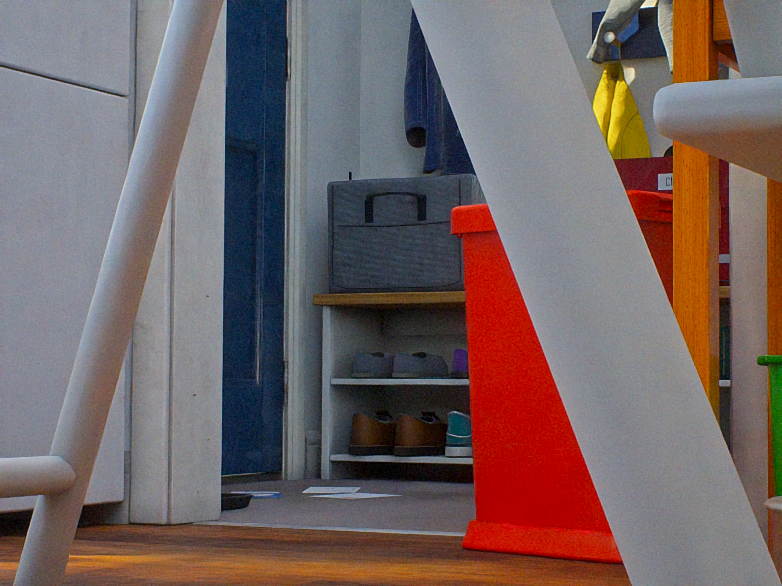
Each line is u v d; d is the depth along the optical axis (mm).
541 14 405
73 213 2798
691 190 2048
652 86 4367
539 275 393
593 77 4435
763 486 2465
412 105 4422
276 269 4320
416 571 2194
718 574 373
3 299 2644
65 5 2788
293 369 4360
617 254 390
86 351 1023
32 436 2699
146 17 2948
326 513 3195
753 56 488
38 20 2728
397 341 4636
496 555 2412
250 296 4249
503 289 2484
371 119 4700
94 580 2068
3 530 2773
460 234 2563
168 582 2052
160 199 1018
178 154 1021
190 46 1007
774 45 486
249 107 4222
